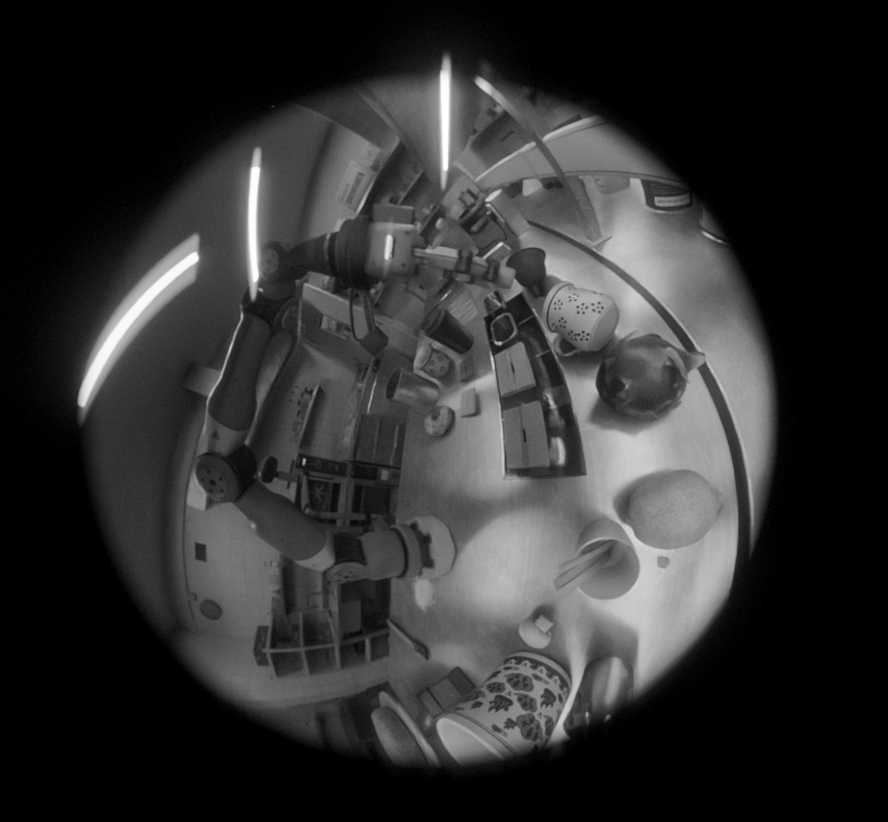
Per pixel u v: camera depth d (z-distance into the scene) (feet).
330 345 7.096
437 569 0.777
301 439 5.159
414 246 0.277
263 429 4.751
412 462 1.615
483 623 0.512
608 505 0.376
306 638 2.502
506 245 1.198
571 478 0.537
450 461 1.191
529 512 0.638
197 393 2.602
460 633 0.558
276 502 0.459
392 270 0.308
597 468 0.458
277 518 0.421
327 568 0.538
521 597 0.468
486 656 0.368
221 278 2.080
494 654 0.353
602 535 0.261
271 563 3.138
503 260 1.245
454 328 1.168
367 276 0.326
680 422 0.205
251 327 0.301
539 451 0.405
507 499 0.754
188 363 2.203
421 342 2.356
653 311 0.271
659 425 0.277
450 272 0.438
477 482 0.945
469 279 0.450
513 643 0.342
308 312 5.129
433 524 0.986
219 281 2.072
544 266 0.692
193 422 2.753
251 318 0.290
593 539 0.269
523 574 0.524
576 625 0.226
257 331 0.321
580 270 0.581
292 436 5.337
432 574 0.778
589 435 0.518
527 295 0.938
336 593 3.183
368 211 4.021
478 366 1.219
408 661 0.644
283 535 0.417
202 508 1.554
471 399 1.125
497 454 0.892
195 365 2.452
